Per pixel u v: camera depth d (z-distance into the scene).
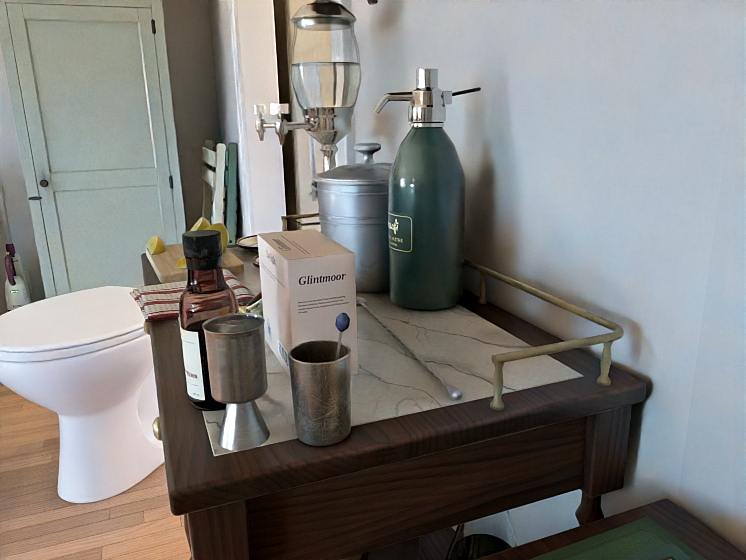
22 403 2.432
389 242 0.777
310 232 0.655
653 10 0.522
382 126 1.105
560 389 0.552
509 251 0.771
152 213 2.661
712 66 0.477
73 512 1.759
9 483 1.904
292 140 2.516
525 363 0.607
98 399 1.712
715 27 0.470
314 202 2.543
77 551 1.601
